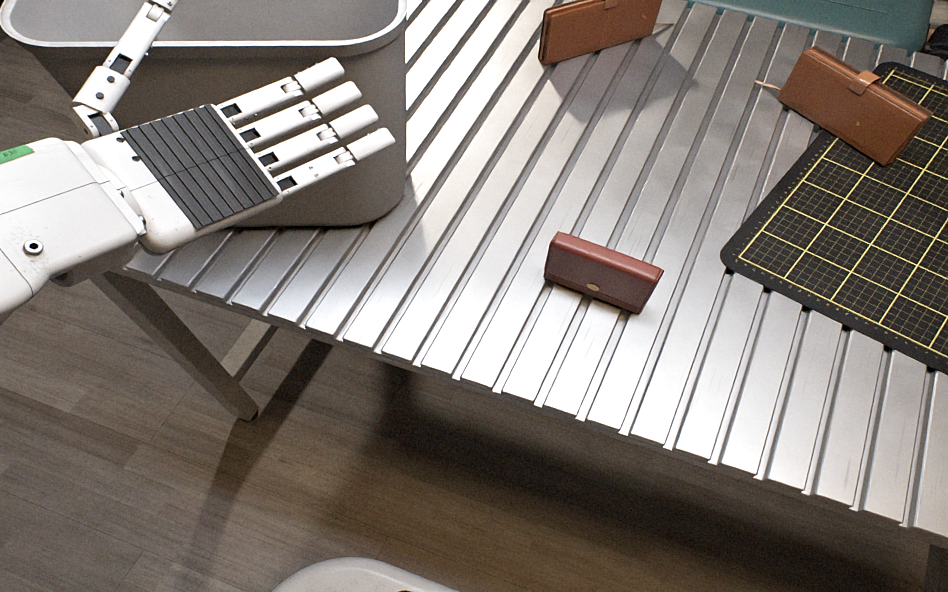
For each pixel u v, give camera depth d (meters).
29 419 1.487
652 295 0.758
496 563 1.348
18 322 1.609
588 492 1.422
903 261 0.783
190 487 1.416
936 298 0.758
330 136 0.476
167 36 0.749
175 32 0.748
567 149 0.868
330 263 0.775
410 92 0.916
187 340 1.112
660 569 1.347
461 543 1.367
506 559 1.352
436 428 1.489
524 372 0.709
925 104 0.913
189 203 0.410
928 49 1.179
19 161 0.329
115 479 1.423
